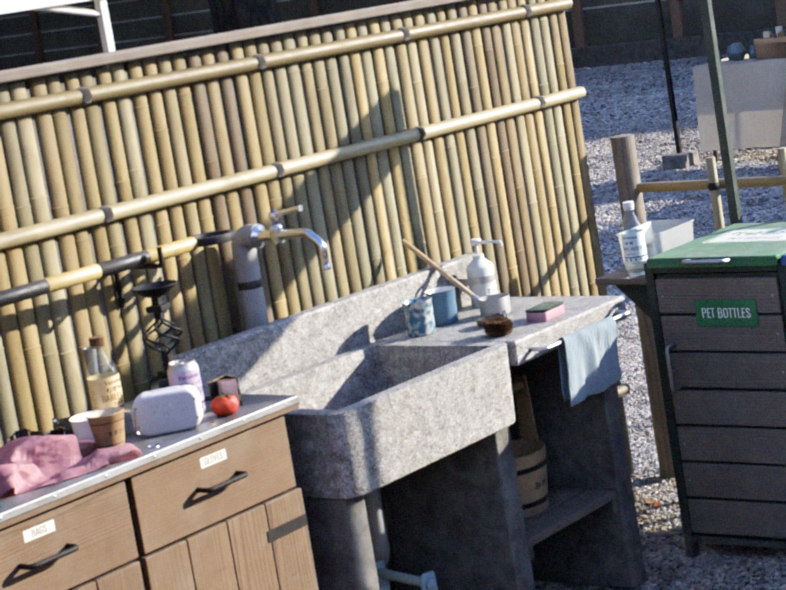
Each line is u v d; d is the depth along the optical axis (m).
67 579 3.720
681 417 5.332
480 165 5.629
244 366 4.646
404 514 4.975
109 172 4.503
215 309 4.756
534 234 5.816
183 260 4.670
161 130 4.631
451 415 4.560
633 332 8.508
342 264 5.123
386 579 4.666
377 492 4.670
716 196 5.896
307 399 4.758
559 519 4.995
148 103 4.616
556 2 5.919
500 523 4.801
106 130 4.508
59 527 3.710
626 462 5.212
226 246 4.785
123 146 4.547
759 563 5.285
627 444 6.155
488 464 4.786
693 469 5.342
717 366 5.235
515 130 5.773
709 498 5.351
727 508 5.304
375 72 5.278
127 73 4.567
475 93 5.612
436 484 4.894
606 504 5.178
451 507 4.881
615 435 5.176
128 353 4.529
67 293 4.393
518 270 5.748
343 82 5.164
